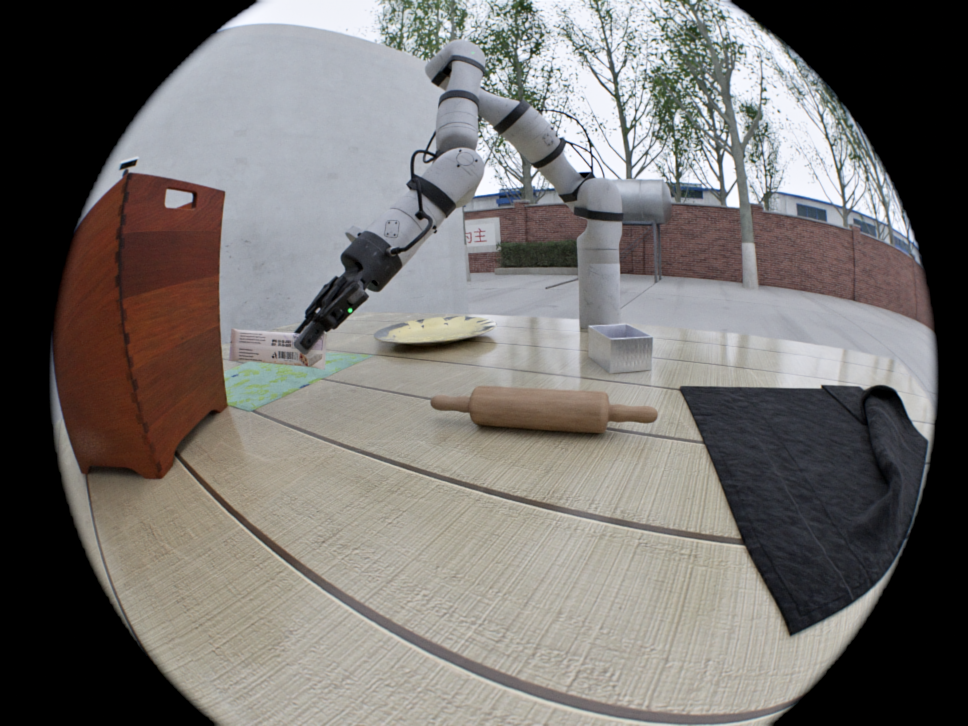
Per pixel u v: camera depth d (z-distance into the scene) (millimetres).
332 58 1969
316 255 2339
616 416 390
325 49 1879
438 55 582
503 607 204
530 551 250
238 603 187
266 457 381
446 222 3486
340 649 169
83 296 220
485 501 308
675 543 238
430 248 3343
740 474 295
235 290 1866
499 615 198
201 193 388
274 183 1938
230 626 166
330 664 157
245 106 1560
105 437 282
